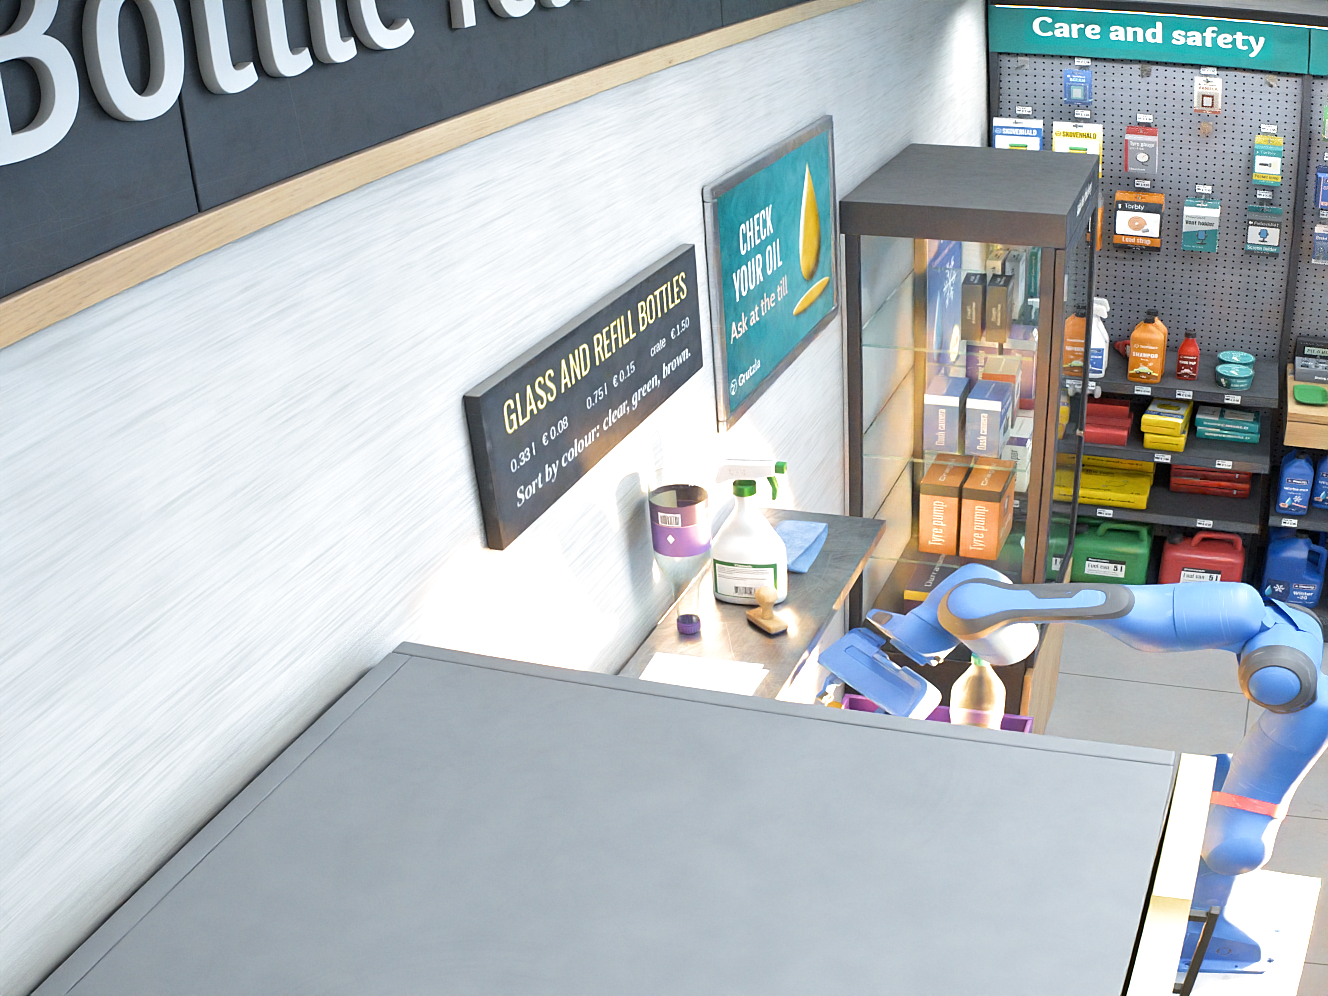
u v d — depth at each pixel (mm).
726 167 2107
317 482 1267
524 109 1454
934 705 2002
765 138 2252
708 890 1029
